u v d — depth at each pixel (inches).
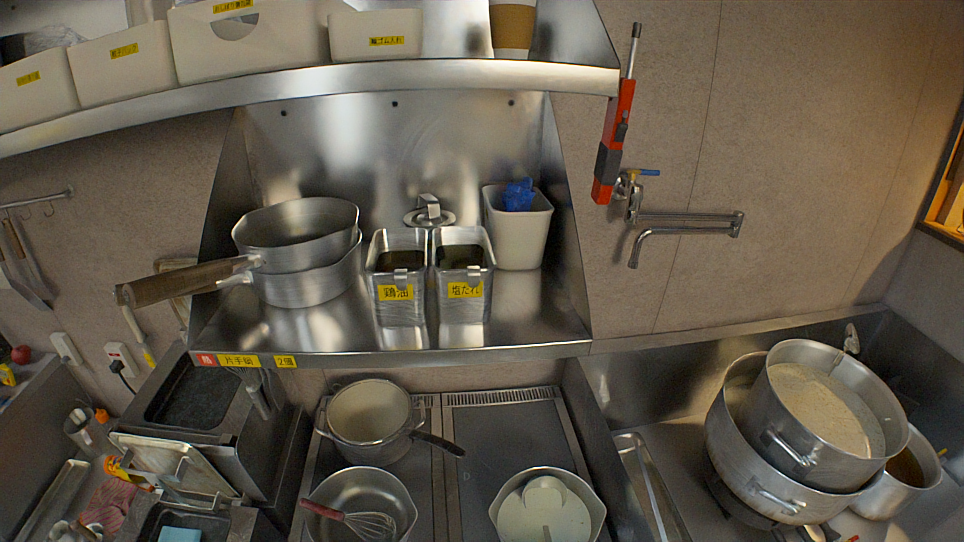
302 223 26.67
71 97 12.01
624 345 37.58
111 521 27.23
